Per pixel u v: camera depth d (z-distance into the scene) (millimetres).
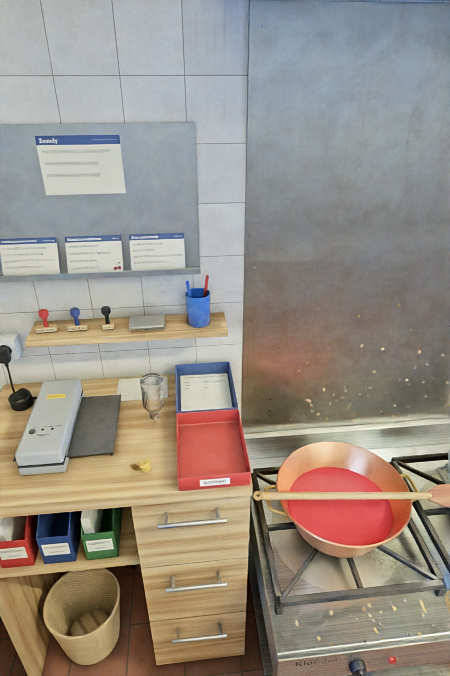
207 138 1163
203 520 1137
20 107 1084
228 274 1360
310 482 1471
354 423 1718
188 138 1152
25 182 1163
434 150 1237
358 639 1183
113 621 1589
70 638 1488
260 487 1602
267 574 1332
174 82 1093
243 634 1504
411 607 1252
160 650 1499
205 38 1055
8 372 1377
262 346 1498
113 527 1240
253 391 1589
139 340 1302
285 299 1419
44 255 1246
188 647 1508
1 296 1318
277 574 1275
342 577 1322
